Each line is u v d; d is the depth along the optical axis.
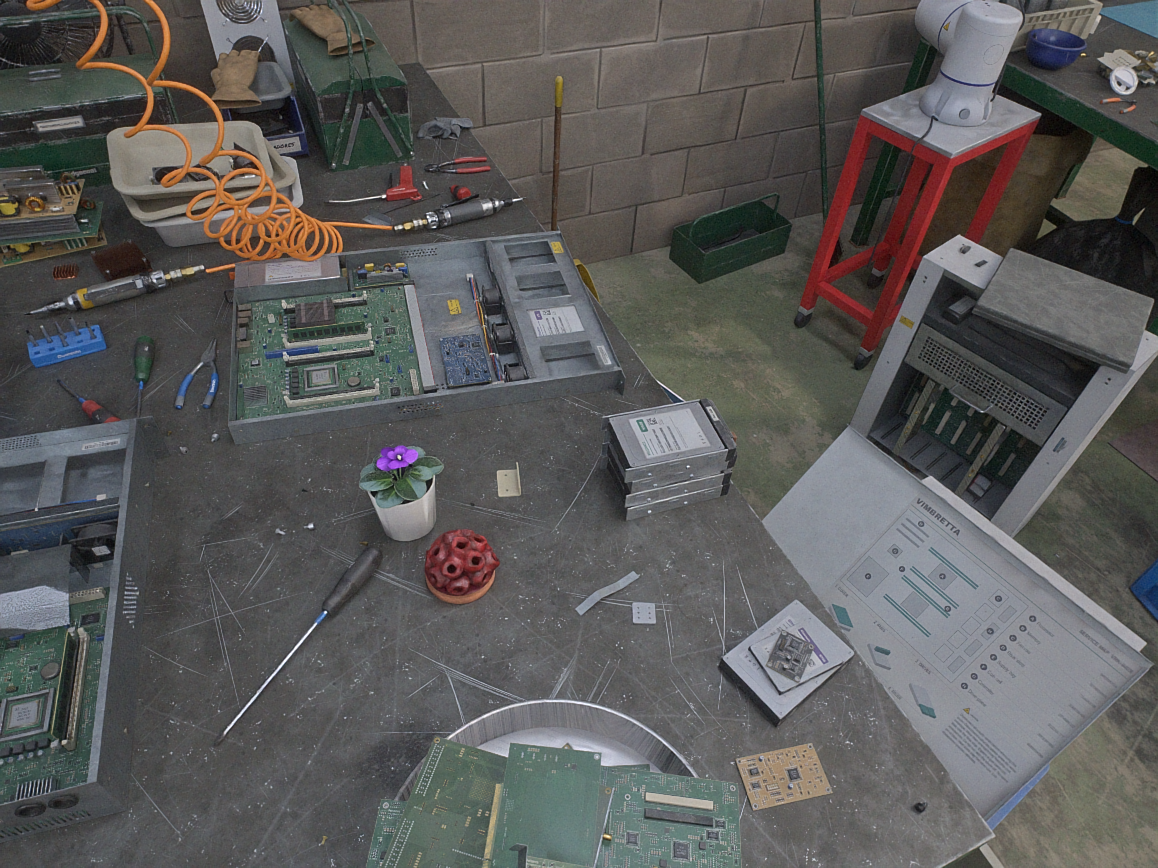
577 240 3.027
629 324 2.885
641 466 1.122
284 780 0.913
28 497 1.126
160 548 1.118
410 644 1.037
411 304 1.505
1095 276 2.583
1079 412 1.875
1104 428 2.641
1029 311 1.818
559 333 1.440
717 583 1.127
